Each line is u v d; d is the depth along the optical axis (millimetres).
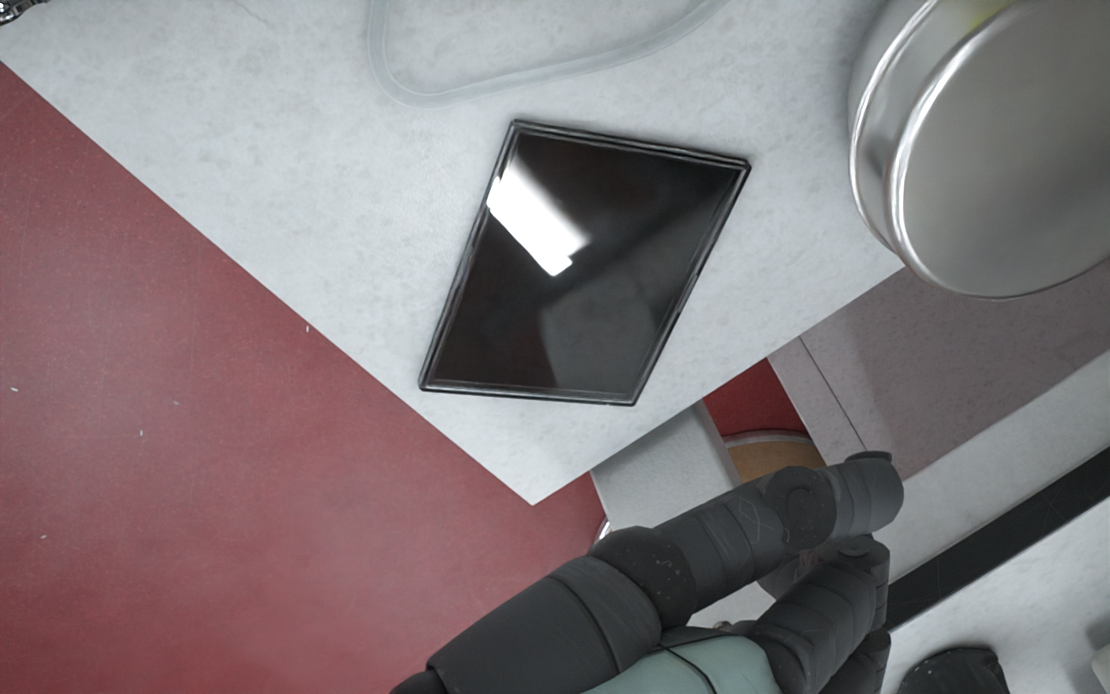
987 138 426
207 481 1579
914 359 1480
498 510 1765
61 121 1203
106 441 1490
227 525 1642
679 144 483
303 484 1629
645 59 454
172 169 431
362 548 1742
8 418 1425
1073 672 549
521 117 456
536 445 573
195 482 1575
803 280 550
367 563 1766
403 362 519
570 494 1783
